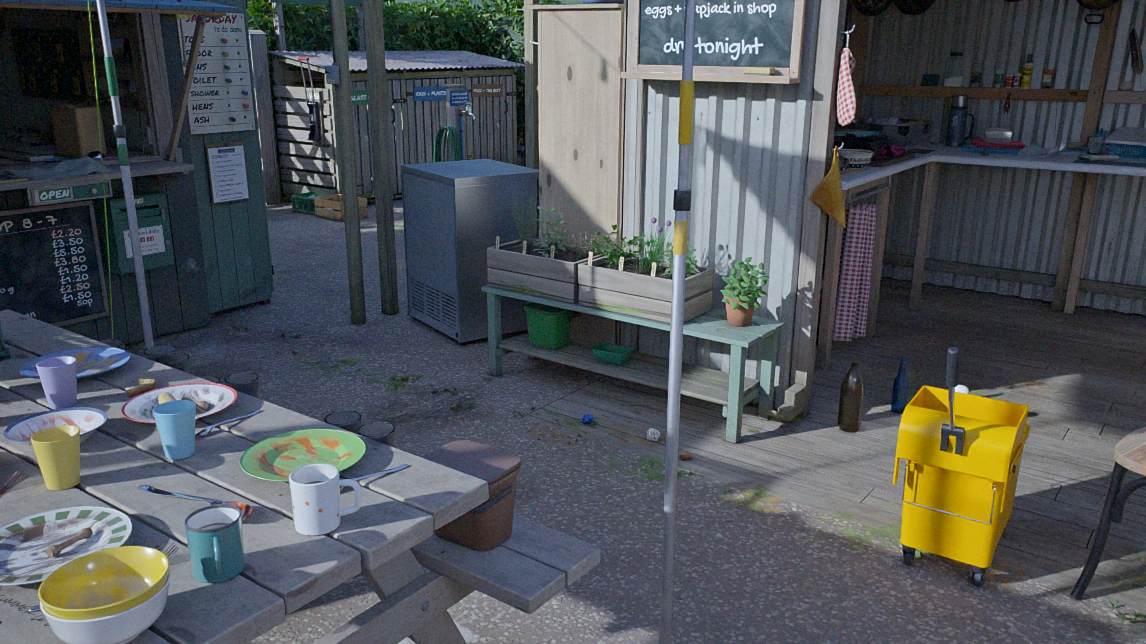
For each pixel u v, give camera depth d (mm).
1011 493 2765
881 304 5492
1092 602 2601
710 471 3346
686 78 1766
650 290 3665
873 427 3742
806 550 2836
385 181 4993
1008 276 5556
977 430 2491
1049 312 5355
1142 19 4953
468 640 2401
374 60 4799
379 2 4753
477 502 1629
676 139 3885
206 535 1309
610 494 3170
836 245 4222
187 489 1612
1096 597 2626
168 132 4596
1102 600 2611
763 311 3816
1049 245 5454
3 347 2242
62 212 4267
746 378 3818
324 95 8026
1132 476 3352
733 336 3504
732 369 3503
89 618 1142
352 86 8147
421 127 8895
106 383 2120
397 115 8625
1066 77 5189
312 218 7951
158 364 2220
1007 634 2454
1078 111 5192
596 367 3932
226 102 4924
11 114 5631
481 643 2390
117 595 1259
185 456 1727
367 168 8445
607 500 3129
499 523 1986
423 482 1639
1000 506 2564
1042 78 5262
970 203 5630
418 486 1625
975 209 5626
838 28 3376
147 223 4468
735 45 3557
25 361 2236
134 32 4458
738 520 3007
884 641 2416
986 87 5429
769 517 3026
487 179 4530
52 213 4234
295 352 4533
